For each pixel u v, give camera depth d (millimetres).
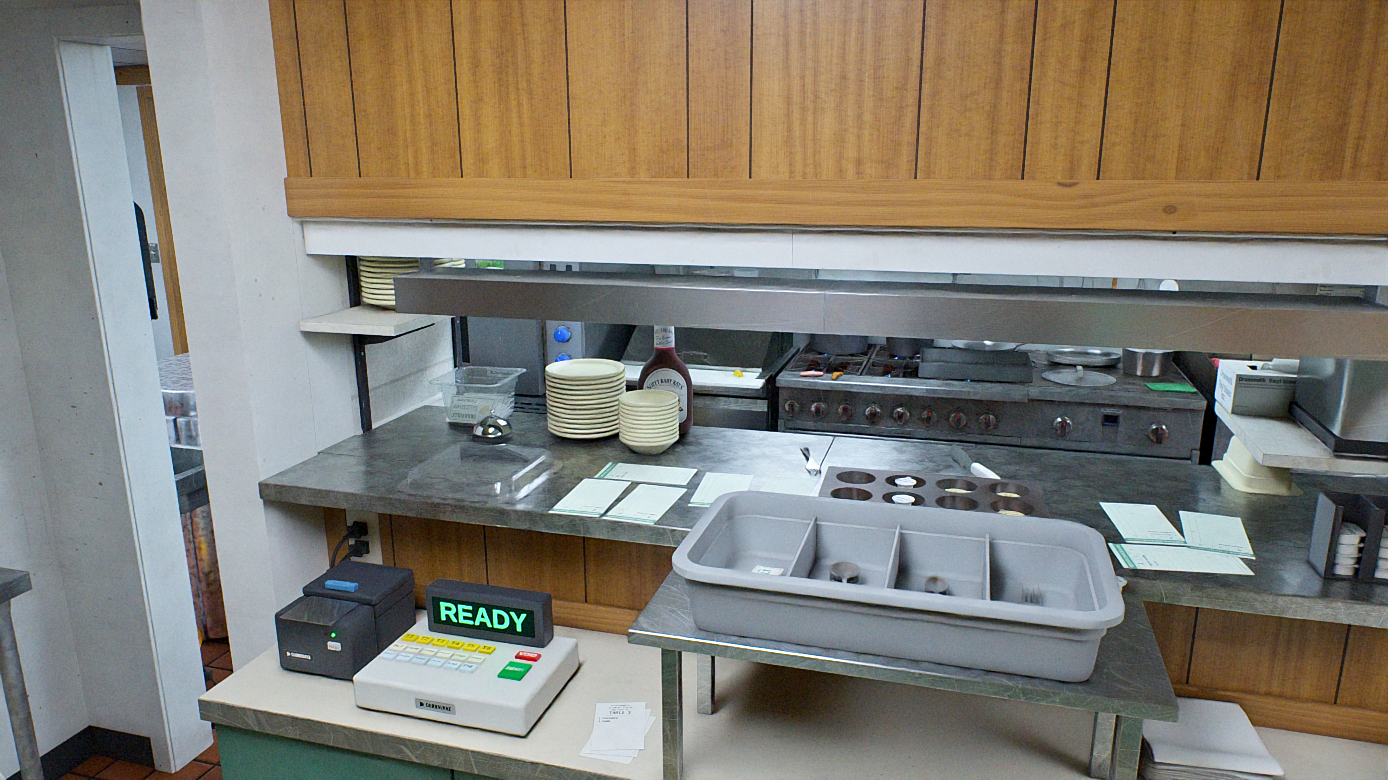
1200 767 1321
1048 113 1367
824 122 1458
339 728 1497
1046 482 1687
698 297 1518
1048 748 1428
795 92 1459
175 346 5739
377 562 1901
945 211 1426
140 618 2711
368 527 1885
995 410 3585
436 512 1618
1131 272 1407
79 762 2871
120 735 2866
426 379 2246
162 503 2720
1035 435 3566
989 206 1406
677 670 1308
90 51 2407
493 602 1599
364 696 1519
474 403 2036
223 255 1639
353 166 1706
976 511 1468
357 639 1605
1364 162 1273
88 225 2436
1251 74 1285
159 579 2728
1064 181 1371
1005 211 1402
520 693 1467
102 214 2471
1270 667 1465
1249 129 1301
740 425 3914
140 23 2236
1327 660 1439
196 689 2890
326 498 1678
